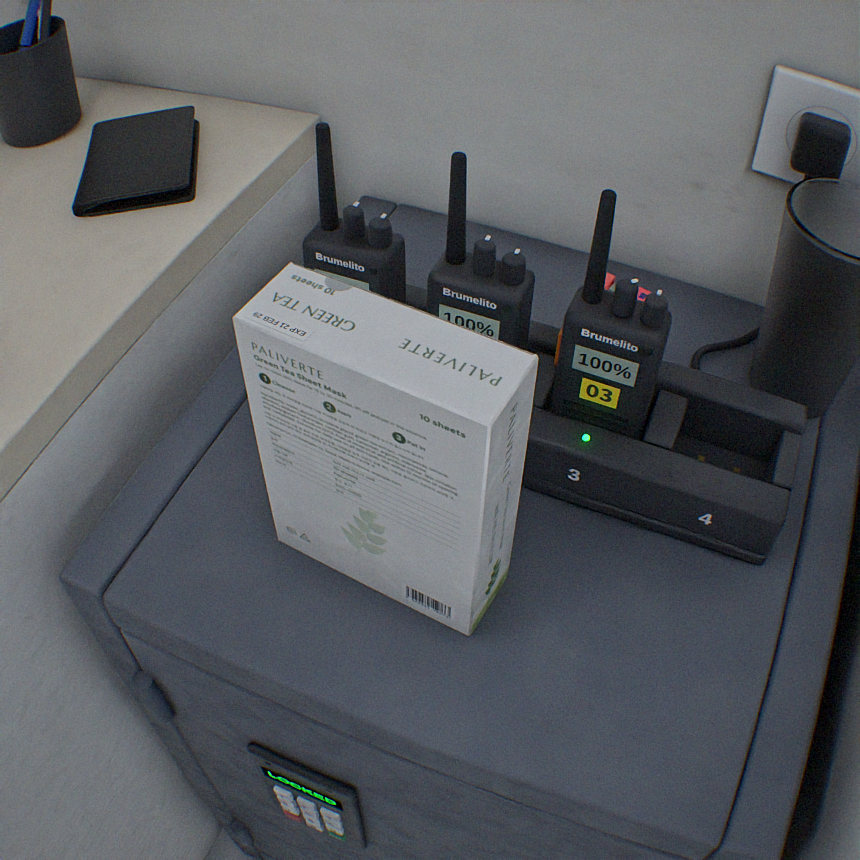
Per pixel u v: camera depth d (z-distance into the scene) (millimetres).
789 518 537
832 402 602
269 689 482
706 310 664
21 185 666
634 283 467
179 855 919
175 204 637
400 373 374
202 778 755
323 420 414
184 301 624
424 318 396
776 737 441
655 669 472
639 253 692
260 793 695
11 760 567
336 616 497
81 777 670
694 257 671
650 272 693
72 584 510
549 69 609
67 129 714
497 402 363
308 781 566
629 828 425
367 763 508
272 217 704
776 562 516
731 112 572
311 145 722
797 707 452
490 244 487
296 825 733
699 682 466
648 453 508
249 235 679
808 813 478
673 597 502
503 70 625
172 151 659
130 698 719
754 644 480
